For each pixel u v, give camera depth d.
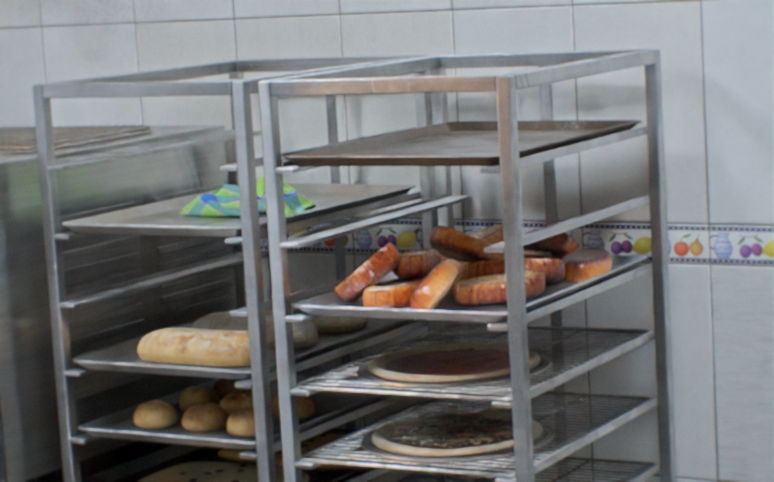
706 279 3.859
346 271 4.193
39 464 3.848
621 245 3.938
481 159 3.284
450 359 3.607
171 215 3.923
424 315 3.381
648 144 3.774
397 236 4.190
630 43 3.867
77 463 3.830
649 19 3.841
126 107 4.493
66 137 4.015
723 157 3.806
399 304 3.463
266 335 3.574
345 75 3.647
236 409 3.868
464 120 4.071
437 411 4.104
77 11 4.522
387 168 4.178
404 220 4.176
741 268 3.821
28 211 3.805
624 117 3.896
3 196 3.747
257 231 3.543
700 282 3.866
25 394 3.810
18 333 3.790
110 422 3.881
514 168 3.247
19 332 3.792
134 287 3.911
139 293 4.083
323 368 4.233
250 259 3.542
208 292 4.283
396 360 3.628
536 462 3.409
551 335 3.949
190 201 4.077
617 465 3.860
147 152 3.929
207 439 3.657
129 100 4.486
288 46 4.256
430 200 3.928
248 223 3.533
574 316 4.012
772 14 3.718
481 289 3.458
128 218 3.905
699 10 3.788
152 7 4.418
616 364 3.981
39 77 4.604
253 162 3.528
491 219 4.076
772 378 3.822
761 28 3.733
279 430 3.763
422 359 3.628
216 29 4.342
